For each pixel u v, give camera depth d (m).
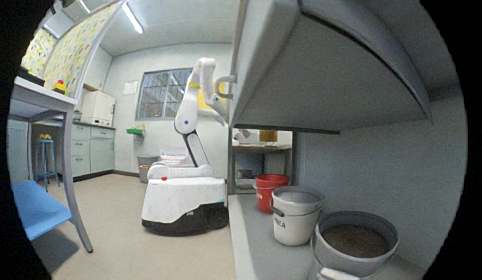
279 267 0.310
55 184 0.566
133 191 1.277
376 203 0.348
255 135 1.679
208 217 0.805
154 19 1.288
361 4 0.051
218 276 0.409
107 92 1.846
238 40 0.197
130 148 1.896
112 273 0.219
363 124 0.355
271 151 1.263
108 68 1.819
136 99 1.930
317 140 0.869
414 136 0.198
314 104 0.237
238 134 1.657
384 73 0.080
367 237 0.183
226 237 0.740
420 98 0.062
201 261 0.500
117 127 1.871
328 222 0.289
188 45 2.057
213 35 1.908
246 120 0.448
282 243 0.442
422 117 0.124
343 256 0.132
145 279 0.285
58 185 0.597
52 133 0.684
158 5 1.038
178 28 1.624
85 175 1.143
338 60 0.094
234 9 1.332
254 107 0.292
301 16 0.058
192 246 0.613
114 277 0.205
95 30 0.313
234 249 0.421
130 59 1.916
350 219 0.274
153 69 1.976
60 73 0.263
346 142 0.596
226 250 0.610
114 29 1.134
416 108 0.107
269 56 0.091
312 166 0.913
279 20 0.054
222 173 2.055
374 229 0.194
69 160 0.286
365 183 0.439
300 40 0.082
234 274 0.428
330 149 0.729
